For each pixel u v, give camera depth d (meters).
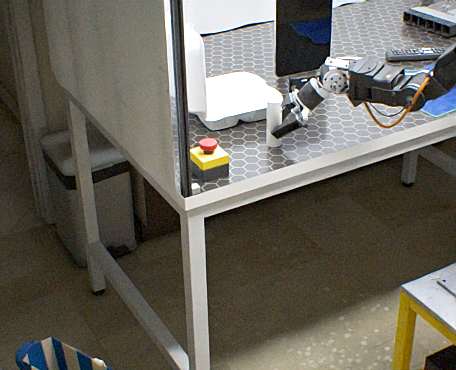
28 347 1.986
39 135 2.986
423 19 2.623
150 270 2.923
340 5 2.937
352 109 2.144
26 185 3.439
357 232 3.100
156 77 1.695
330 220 3.172
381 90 1.785
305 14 2.262
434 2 2.843
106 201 2.858
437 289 2.051
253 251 3.009
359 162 2.027
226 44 2.547
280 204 3.276
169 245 3.051
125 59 1.814
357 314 2.698
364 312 2.706
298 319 2.683
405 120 2.085
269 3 2.689
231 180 1.849
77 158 2.516
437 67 1.685
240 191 1.860
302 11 2.253
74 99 2.358
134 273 2.909
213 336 2.620
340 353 2.543
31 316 2.721
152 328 2.327
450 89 1.698
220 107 2.121
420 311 2.031
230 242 3.060
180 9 1.569
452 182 3.395
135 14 1.696
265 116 2.093
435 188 3.357
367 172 3.477
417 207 3.239
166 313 2.721
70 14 2.066
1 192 3.395
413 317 2.100
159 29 1.591
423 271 2.888
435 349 2.550
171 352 2.242
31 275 2.911
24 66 2.838
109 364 2.521
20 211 3.269
